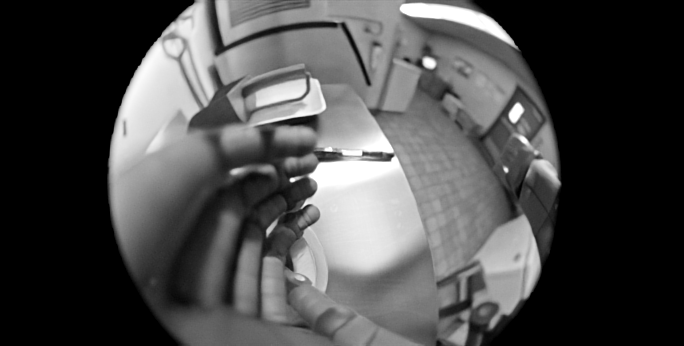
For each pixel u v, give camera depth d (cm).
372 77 115.8
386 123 163.1
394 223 13.6
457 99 197.1
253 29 22.8
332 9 41.9
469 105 184.0
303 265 8.5
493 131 136.0
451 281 34.0
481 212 98.4
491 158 161.6
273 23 23.9
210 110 13.5
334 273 11.0
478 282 19.5
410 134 155.6
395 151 137.1
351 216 14.0
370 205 14.7
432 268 10.6
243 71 36.9
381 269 11.1
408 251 11.9
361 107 25.1
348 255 12.0
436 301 8.1
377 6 35.5
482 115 153.2
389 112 180.1
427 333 5.4
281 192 6.7
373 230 13.3
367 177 16.5
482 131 170.2
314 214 8.2
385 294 9.7
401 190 15.7
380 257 11.8
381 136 20.5
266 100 26.7
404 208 14.5
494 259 35.9
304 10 21.2
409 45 224.3
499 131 116.3
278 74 16.9
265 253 5.4
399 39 211.1
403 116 178.5
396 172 17.0
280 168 5.6
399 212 14.3
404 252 11.9
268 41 28.5
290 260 9.2
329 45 37.0
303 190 7.6
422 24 124.6
